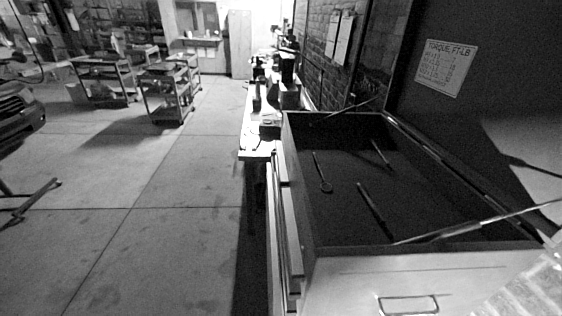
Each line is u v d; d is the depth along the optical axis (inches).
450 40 24.47
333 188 23.98
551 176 16.38
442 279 16.79
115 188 98.30
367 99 46.63
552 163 16.28
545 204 14.55
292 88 88.07
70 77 239.32
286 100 87.59
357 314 19.36
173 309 59.96
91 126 146.61
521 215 17.33
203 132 147.40
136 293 62.84
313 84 93.59
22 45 333.50
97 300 60.86
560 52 15.51
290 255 19.36
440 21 25.68
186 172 110.45
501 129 19.68
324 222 19.95
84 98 176.42
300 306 19.36
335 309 18.47
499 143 19.92
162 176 106.91
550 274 17.33
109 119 156.88
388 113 35.04
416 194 23.83
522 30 17.69
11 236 75.92
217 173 111.03
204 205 92.42
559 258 16.77
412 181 25.74
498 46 19.54
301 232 19.38
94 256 71.40
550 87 16.16
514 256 15.69
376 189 24.20
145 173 108.18
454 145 24.71
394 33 37.38
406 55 31.71
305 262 17.68
